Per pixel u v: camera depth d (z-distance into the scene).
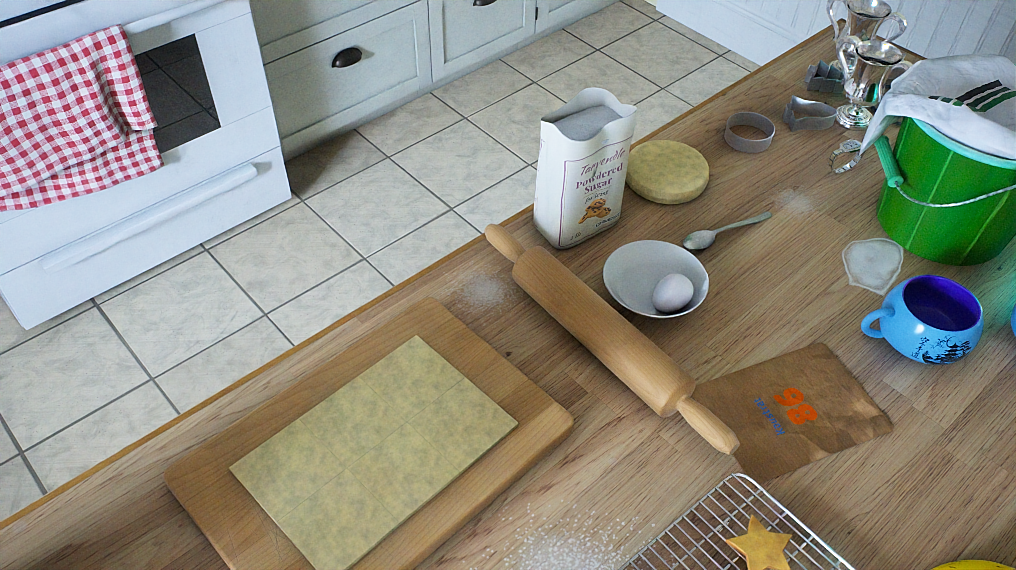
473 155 2.703
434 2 2.588
